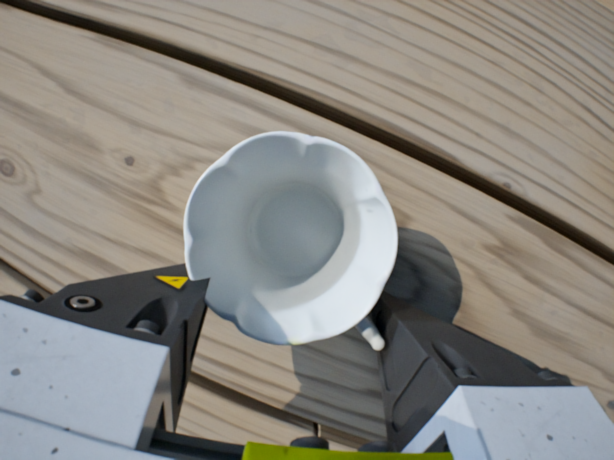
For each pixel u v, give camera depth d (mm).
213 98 155
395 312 109
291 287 132
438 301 157
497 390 67
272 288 126
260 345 157
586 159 156
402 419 87
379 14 154
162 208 156
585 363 158
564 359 158
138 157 156
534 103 155
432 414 73
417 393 83
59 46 154
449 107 155
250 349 157
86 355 52
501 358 87
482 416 60
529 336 158
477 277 157
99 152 155
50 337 52
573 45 155
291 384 158
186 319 74
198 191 98
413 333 94
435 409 72
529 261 157
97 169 156
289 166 115
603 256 176
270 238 153
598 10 154
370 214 107
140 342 58
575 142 156
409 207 156
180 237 156
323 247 153
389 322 109
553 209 157
